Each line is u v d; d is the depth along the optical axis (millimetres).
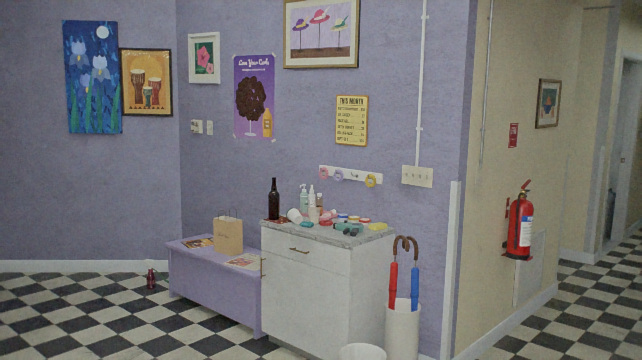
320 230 3177
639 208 6754
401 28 3074
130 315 3971
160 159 4741
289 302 3334
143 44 4562
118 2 4492
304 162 3721
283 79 3763
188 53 4441
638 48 5630
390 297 3066
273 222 3341
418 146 3073
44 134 4648
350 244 2937
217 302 3896
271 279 3424
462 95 2871
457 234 3027
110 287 4513
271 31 3787
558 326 3921
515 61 3319
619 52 5093
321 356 3199
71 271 4859
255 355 3413
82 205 4775
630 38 5331
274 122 3876
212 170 4446
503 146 3351
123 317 3935
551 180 4112
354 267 2993
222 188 4383
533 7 3419
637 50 5609
